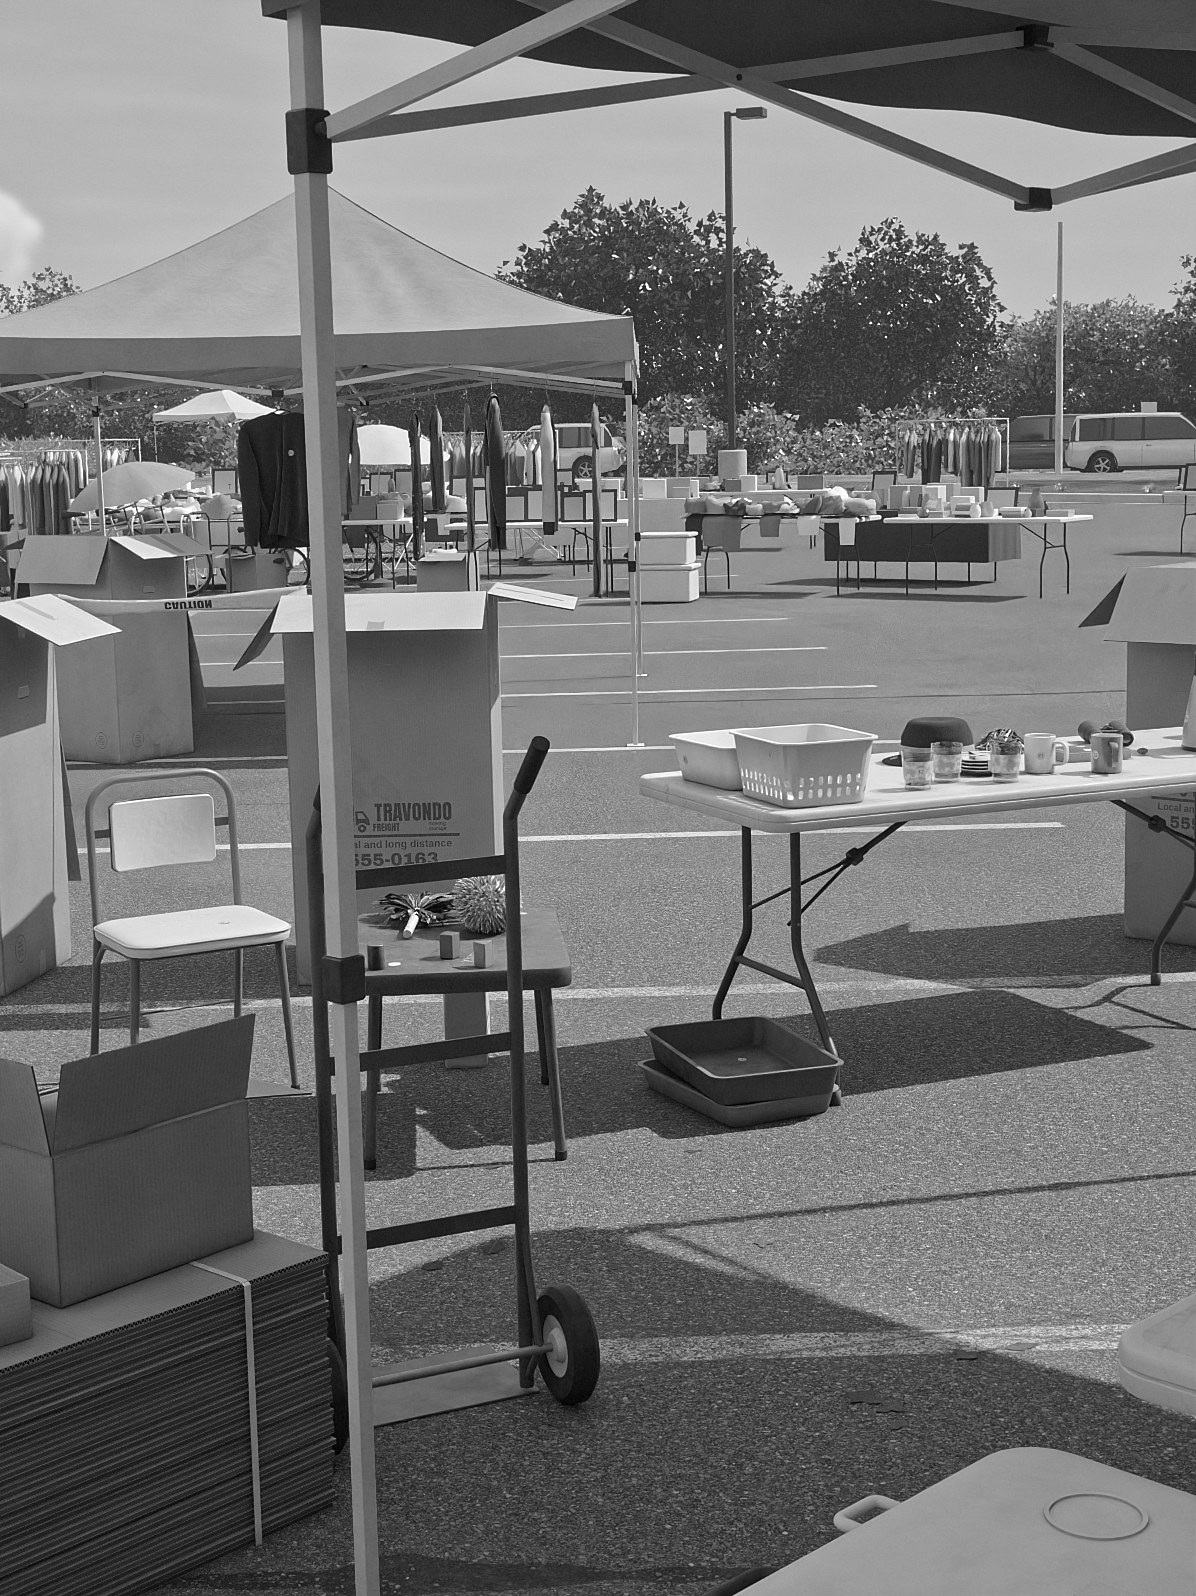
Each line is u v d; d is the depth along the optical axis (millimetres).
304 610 6752
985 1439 3767
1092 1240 4672
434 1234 3875
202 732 13319
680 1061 5657
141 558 12055
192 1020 6633
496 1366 4094
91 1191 3343
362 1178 2983
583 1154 5305
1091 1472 1915
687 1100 5648
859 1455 3718
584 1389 3869
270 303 12624
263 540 12346
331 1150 3769
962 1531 1817
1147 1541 1795
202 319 12424
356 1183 2976
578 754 12018
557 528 12250
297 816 6946
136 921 5820
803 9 3456
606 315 12060
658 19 3252
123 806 5863
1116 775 5870
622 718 13513
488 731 6900
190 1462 3371
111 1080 3328
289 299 12617
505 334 11978
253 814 10312
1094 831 9373
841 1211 4878
